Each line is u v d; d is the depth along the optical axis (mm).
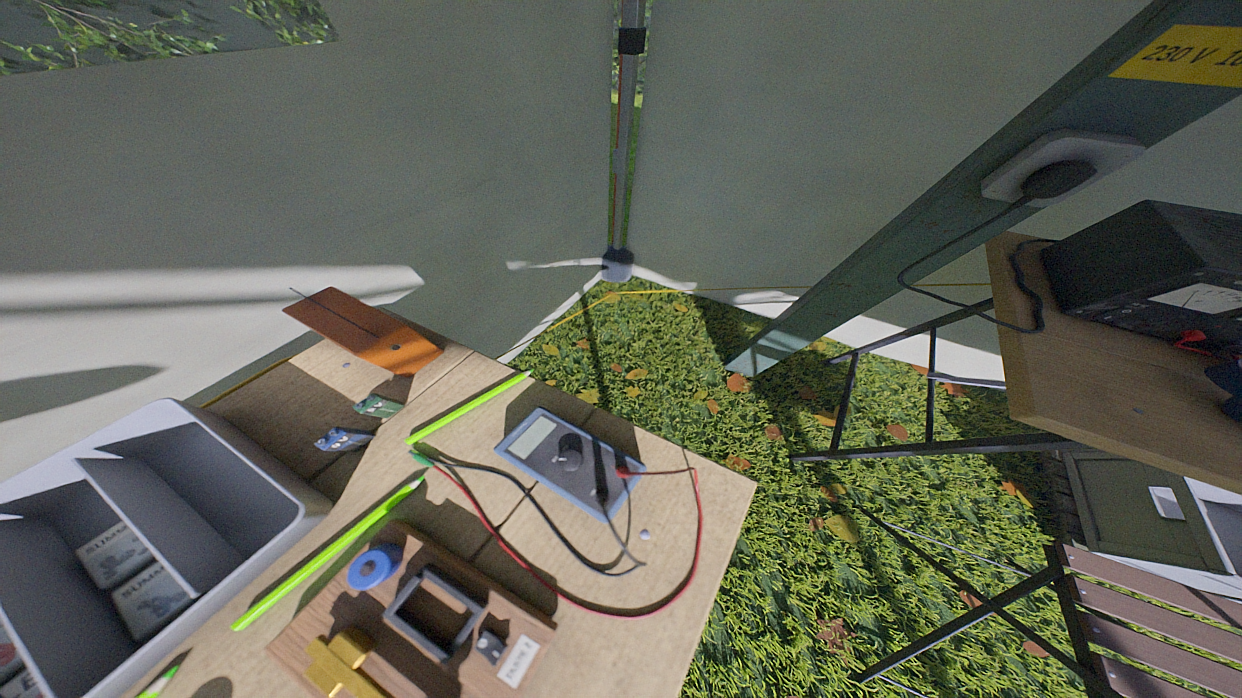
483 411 347
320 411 345
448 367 385
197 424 327
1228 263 347
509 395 360
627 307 1427
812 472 946
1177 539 697
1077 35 468
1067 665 433
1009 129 380
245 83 320
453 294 740
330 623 222
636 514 283
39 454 350
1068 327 441
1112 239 454
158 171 308
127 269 327
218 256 378
